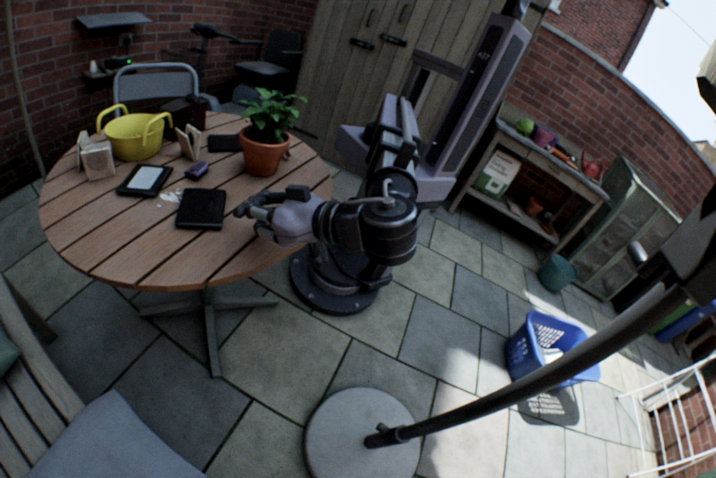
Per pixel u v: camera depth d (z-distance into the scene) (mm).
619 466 815
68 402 324
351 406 866
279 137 580
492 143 1851
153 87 983
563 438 957
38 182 1095
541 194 2317
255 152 545
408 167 430
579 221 1856
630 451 891
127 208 418
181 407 721
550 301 1815
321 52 1803
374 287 1265
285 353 1009
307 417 846
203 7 1624
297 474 684
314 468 679
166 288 347
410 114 676
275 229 352
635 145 1655
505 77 606
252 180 593
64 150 1229
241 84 2253
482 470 806
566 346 1316
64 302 770
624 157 1726
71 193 384
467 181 2092
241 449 693
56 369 354
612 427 1030
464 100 650
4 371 256
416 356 1171
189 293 1053
